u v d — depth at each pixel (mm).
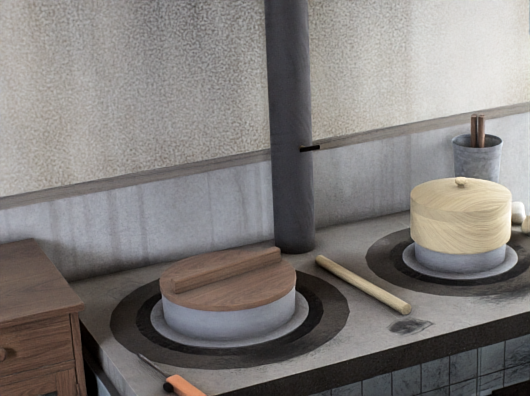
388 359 2498
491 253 2833
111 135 2824
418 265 2891
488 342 2609
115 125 2821
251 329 2548
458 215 2770
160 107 2858
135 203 2906
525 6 3244
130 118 2832
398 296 2734
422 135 3224
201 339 2556
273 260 2714
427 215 2813
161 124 2872
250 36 2905
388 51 3094
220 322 2531
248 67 2928
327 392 2453
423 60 3151
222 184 2997
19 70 2678
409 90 3160
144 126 2854
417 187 2931
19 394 2454
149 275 2911
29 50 2674
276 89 2860
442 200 2814
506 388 2661
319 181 3122
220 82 2908
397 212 3258
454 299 2705
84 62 2739
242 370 2422
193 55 2854
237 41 2894
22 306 2436
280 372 2407
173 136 2896
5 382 2431
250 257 2674
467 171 3174
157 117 2862
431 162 3265
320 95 3044
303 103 2873
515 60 3285
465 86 3237
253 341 2537
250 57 2923
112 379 2507
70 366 2485
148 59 2806
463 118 3265
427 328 2570
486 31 3212
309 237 3001
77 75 2741
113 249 2918
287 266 2700
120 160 2854
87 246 2884
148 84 2826
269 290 2577
